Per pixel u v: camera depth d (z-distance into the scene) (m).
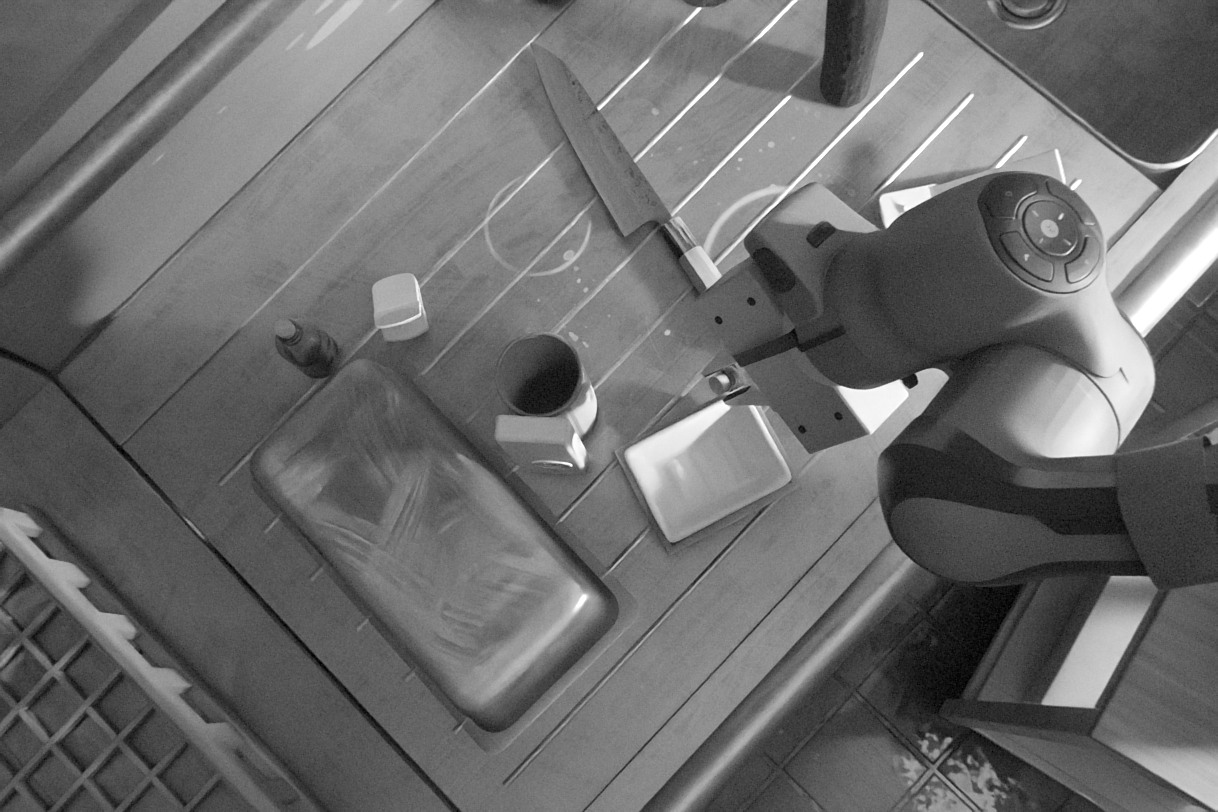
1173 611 1.092
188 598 1.089
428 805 1.034
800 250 0.758
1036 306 0.639
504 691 0.955
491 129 1.157
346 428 1.004
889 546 1.038
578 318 1.111
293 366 1.125
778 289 0.770
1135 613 1.603
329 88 1.153
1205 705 1.073
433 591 0.970
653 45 1.160
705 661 1.039
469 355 1.113
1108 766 1.662
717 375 0.937
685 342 1.098
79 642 1.077
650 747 1.024
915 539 0.668
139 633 1.056
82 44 0.481
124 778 1.061
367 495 0.991
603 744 1.032
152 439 1.123
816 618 1.034
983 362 0.689
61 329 1.103
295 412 1.116
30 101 0.479
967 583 0.677
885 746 1.834
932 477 0.645
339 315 1.132
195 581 1.092
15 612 1.100
